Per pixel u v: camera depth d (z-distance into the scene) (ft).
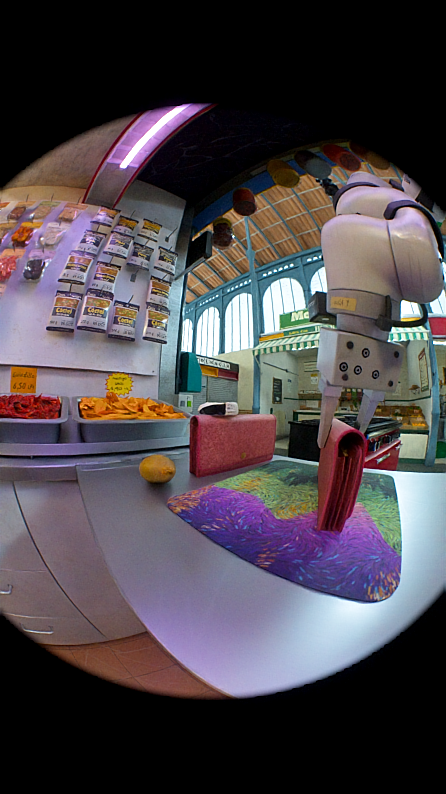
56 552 0.698
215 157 1.219
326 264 0.379
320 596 0.185
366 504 0.496
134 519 0.510
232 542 0.427
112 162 0.601
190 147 0.925
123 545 0.369
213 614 0.185
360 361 0.405
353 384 0.438
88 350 1.743
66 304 1.385
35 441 0.849
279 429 17.230
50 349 1.436
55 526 0.755
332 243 0.312
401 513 0.350
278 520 0.525
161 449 1.512
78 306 1.514
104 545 0.347
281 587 0.243
